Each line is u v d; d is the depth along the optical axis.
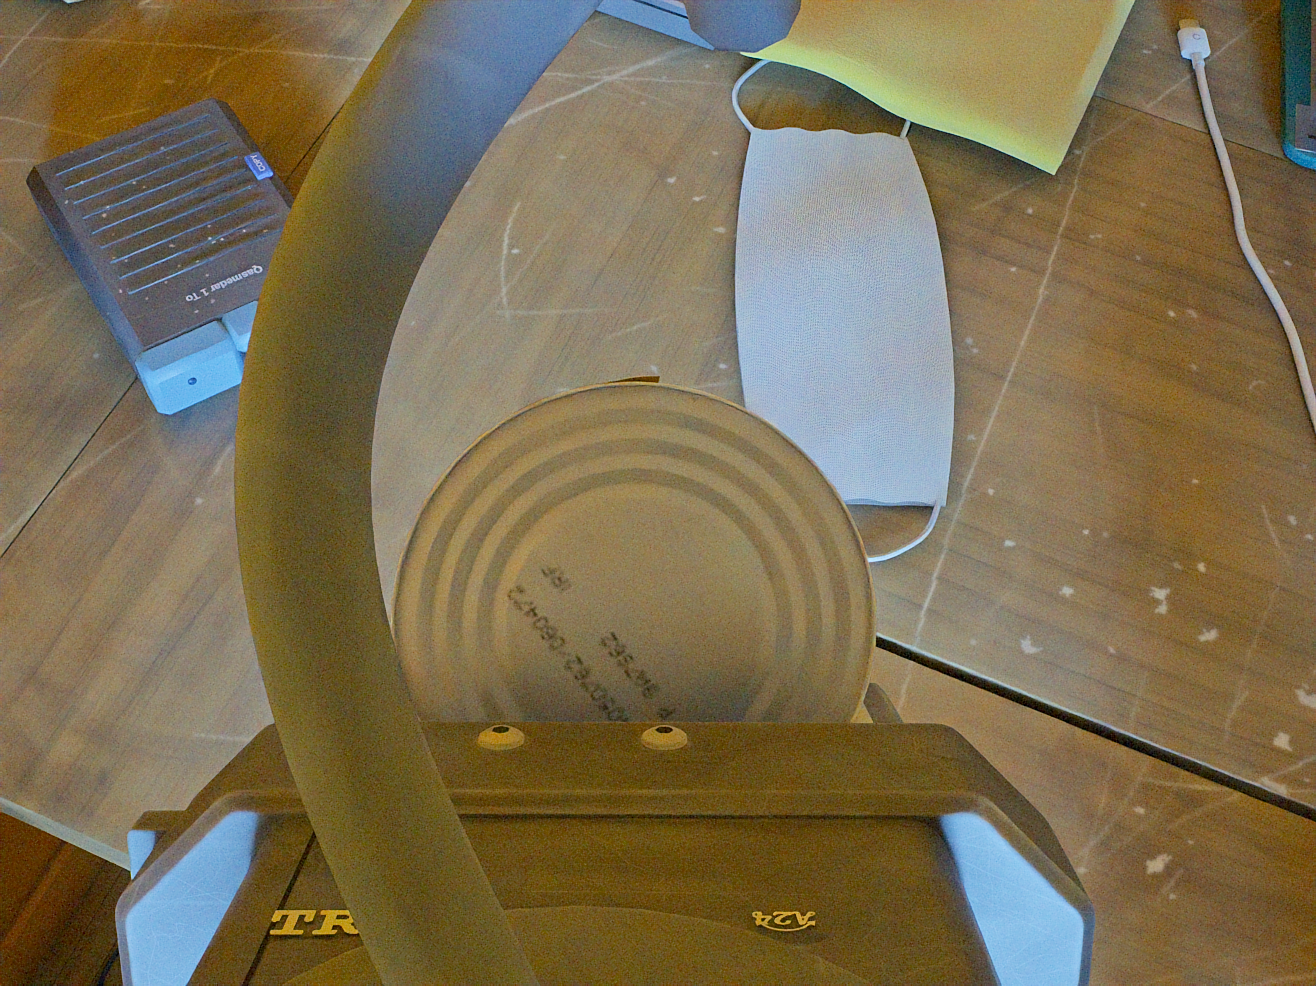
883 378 0.554
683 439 0.238
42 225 0.577
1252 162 0.627
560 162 0.607
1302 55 0.650
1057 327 0.580
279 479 0.081
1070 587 0.526
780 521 0.240
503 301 0.572
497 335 0.564
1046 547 0.533
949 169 0.616
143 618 0.501
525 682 0.240
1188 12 0.669
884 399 0.550
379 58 0.077
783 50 0.619
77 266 0.545
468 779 0.186
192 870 0.184
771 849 0.174
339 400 0.081
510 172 0.603
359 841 0.079
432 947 0.078
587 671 0.241
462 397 0.550
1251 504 0.546
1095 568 0.530
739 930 0.124
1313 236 0.609
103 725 0.482
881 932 0.157
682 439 0.238
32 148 0.595
